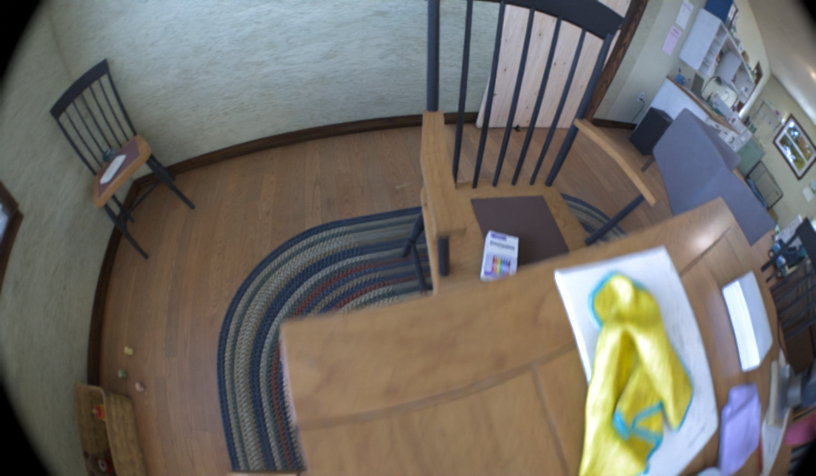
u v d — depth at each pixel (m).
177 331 0.759
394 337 0.188
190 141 1.117
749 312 0.167
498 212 0.649
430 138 0.426
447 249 0.436
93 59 0.374
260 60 0.947
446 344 0.188
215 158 1.277
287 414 0.685
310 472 0.122
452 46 1.182
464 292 0.213
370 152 1.415
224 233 1.047
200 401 0.632
